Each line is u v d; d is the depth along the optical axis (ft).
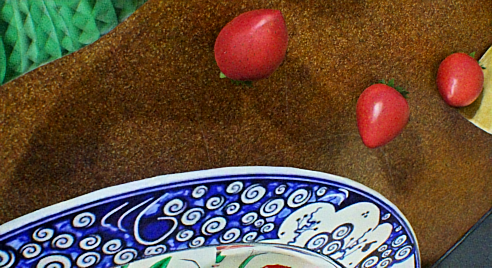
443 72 0.768
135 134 0.619
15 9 0.448
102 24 0.455
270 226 0.608
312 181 0.584
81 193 0.628
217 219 0.556
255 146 0.722
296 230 0.636
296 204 0.600
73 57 0.529
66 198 0.621
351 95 0.755
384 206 0.683
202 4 0.566
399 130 0.719
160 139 0.640
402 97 0.721
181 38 0.578
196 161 0.687
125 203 0.477
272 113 0.703
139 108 0.602
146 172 0.658
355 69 0.730
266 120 0.705
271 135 0.725
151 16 0.546
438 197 1.042
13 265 0.459
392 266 0.803
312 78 0.702
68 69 0.533
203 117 0.653
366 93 0.723
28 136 0.552
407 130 0.866
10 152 0.551
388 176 0.913
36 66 0.475
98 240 0.493
